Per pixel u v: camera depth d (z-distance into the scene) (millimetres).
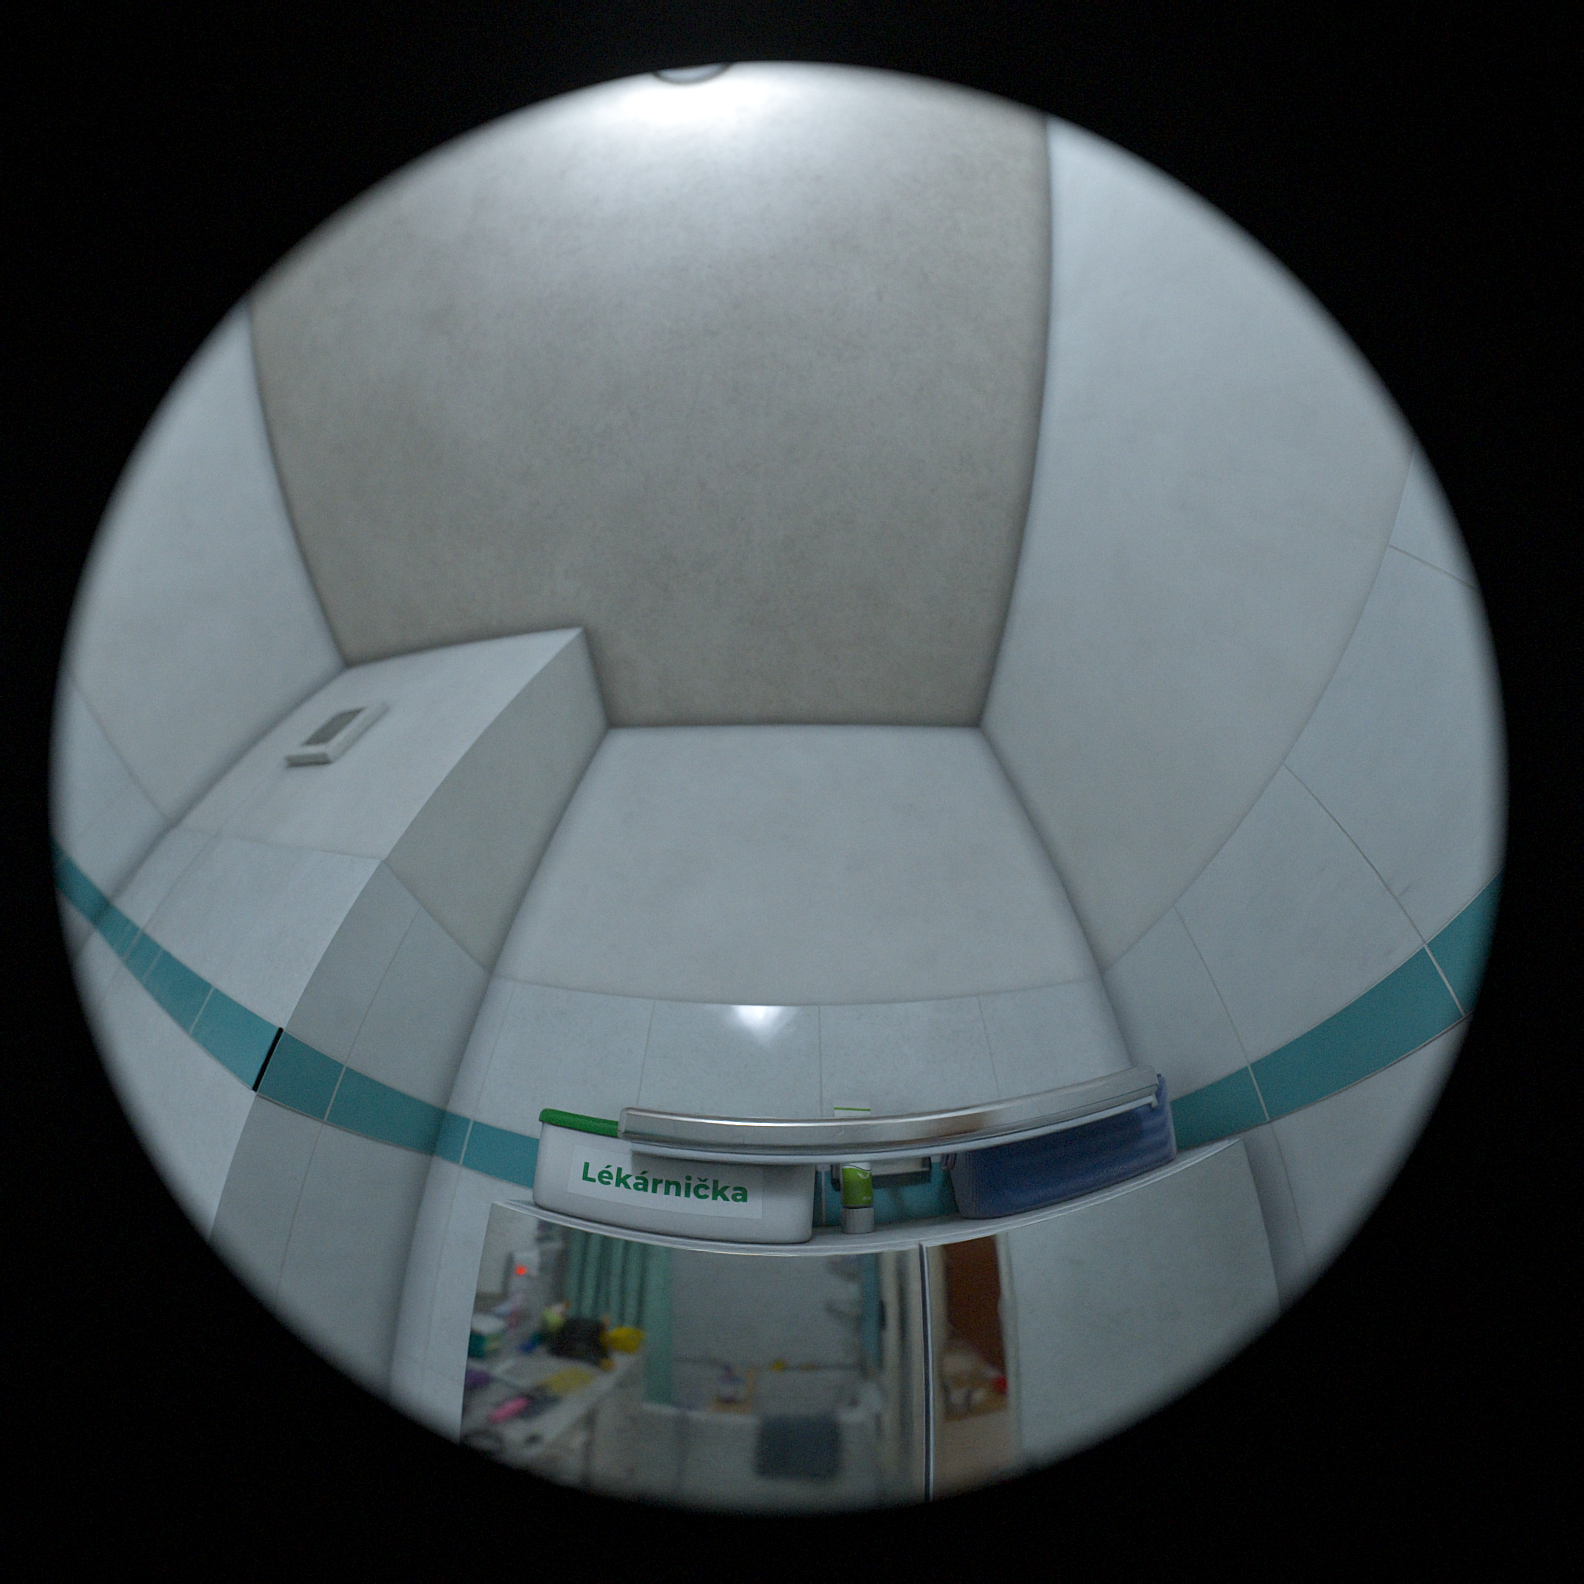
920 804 757
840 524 674
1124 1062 383
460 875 465
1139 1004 390
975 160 209
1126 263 206
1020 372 465
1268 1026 210
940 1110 246
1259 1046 214
